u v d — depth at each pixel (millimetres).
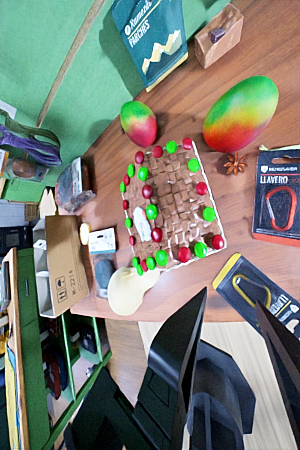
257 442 236
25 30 144
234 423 207
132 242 159
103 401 52
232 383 265
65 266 316
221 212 181
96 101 265
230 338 283
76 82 219
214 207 121
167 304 218
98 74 221
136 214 145
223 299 171
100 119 309
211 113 142
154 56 189
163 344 61
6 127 203
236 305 161
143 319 243
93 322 1309
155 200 123
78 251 365
